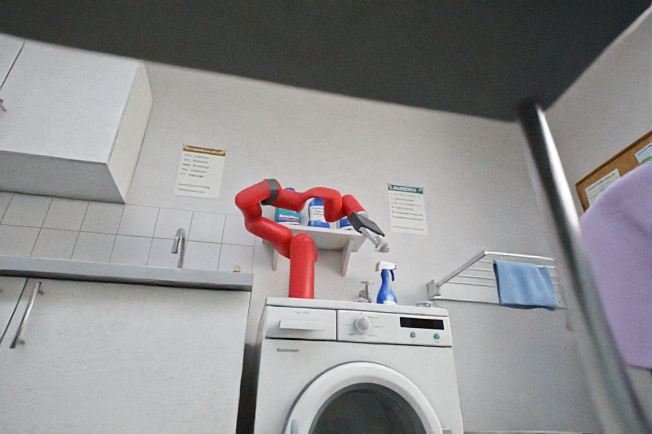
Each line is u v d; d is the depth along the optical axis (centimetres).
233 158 210.8
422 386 118.6
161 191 193.5
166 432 100.9
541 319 206.4
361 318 121.0
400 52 35.0
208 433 102.8
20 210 174.4
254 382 133.0
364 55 35.3
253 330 173.0
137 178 193.9
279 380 110.9
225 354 112.1
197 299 117.3
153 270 114.5
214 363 110.5
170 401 104.2
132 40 34.1
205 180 200.9
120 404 101.6
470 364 187.1
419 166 236.3
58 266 109.6
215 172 204.2
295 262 149.8
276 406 107.8
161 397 104.2
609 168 207.4
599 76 221.5
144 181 194.0
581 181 223.7
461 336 192.5
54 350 103.9
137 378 105.0
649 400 180.0
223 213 195.1
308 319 119.6
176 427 101.9
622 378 28.2
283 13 31.8
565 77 37.4
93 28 33.1
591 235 59.3
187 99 221.9
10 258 108.0
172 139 208.1
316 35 33.6
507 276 163.5
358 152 231.3
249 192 160.1
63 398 99.7
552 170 36.4
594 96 223.3
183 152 205.6
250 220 166.6
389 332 123.2
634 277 51.6
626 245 54.5
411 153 239.7
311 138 228.5
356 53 35.1
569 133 238.5
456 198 231.1
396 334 123.4
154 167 198.5
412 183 229.3
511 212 235.0
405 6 31.3
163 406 103.4
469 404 178.5
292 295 144.3
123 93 174.9
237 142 216.1
